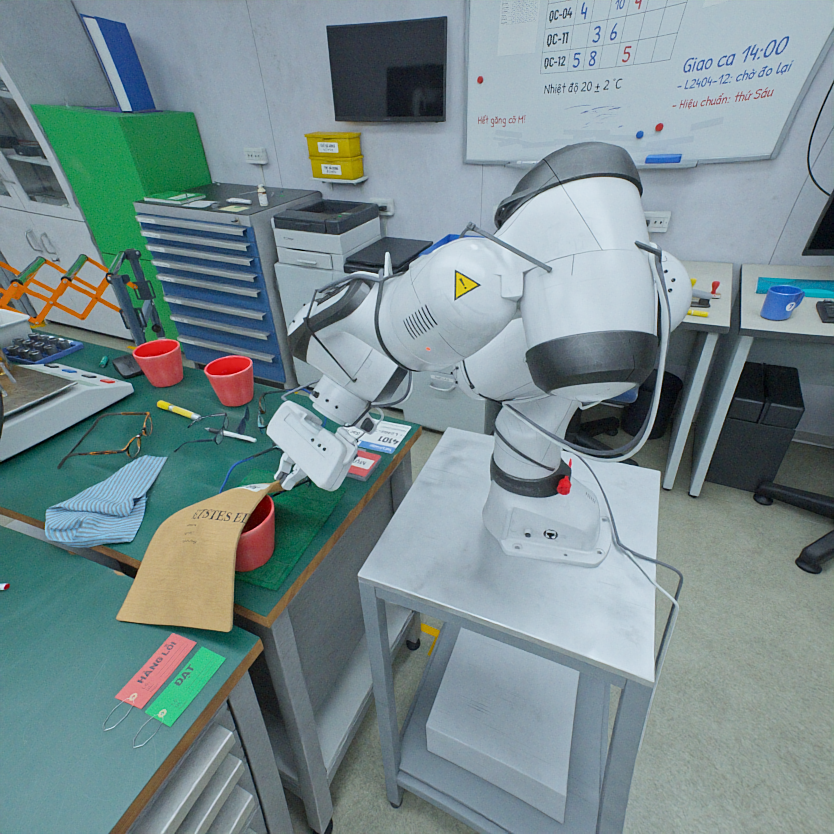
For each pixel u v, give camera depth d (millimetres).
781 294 1628
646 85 1971
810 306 1741
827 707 1484
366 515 1179
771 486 2012
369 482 1037
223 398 1279
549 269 423
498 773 1152
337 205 2599
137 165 2680
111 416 1286
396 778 1212
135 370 1446
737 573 1795
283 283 2552
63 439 1214
